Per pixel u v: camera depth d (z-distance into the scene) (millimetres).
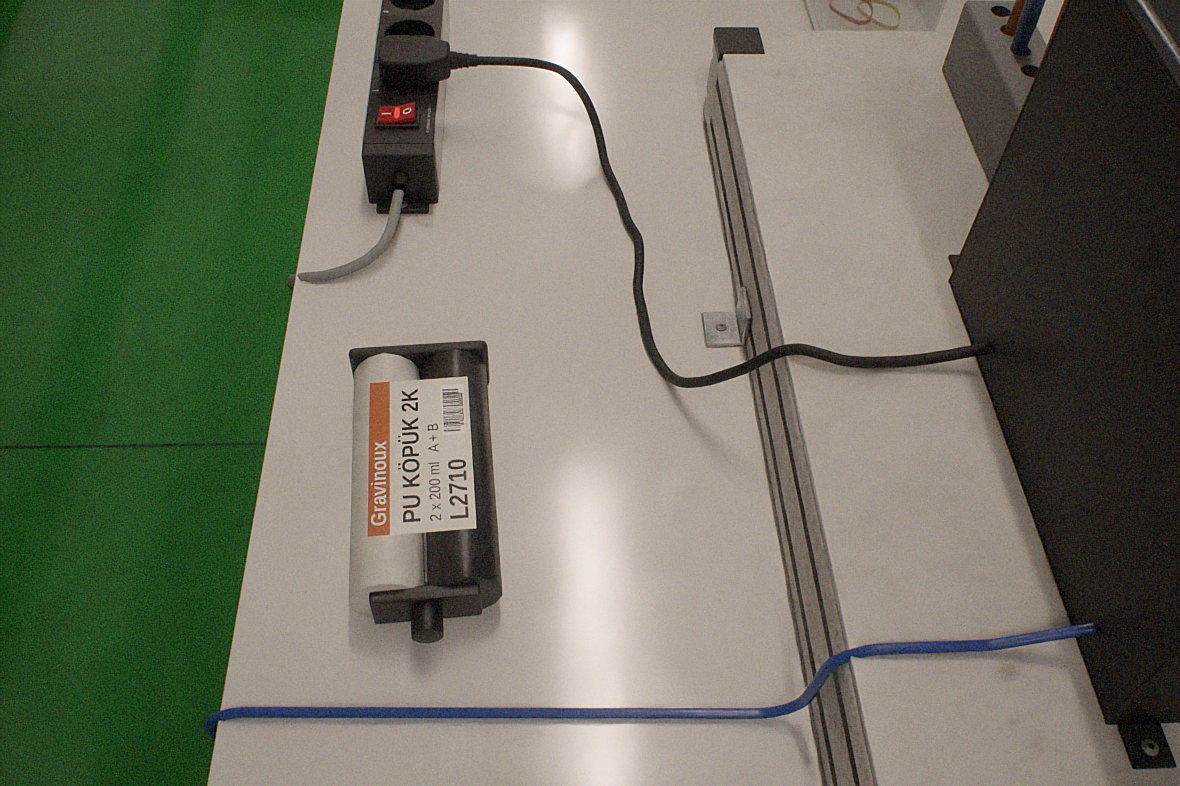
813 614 576
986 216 621
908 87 807
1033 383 566
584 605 616
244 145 2338
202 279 2082
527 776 554
